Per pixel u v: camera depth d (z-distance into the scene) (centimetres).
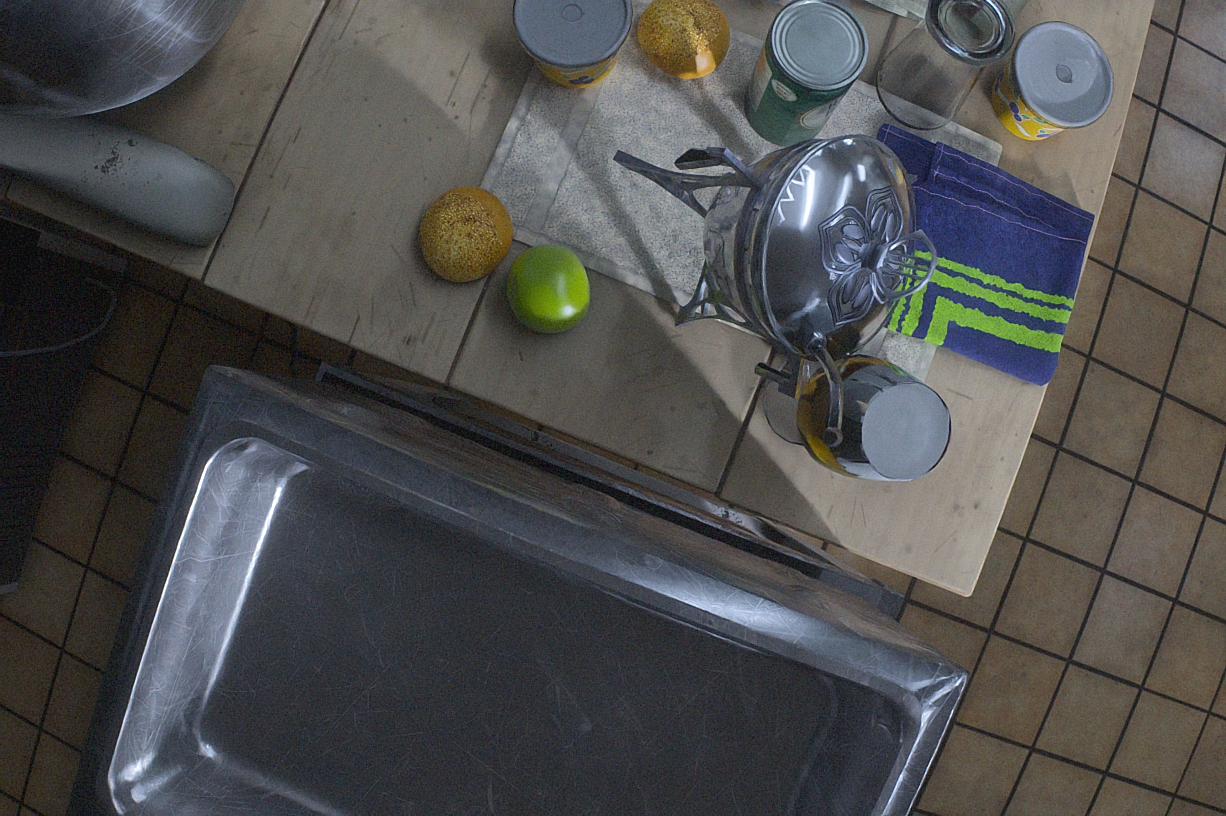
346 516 58.4
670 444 60.4
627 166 52.9
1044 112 55.1
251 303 60.9
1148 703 144.3
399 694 57.9
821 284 42.8
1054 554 145.5
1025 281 59.4
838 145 42.2
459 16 61.7
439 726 57.8
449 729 57.8
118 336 147.1
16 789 143.6
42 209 61.2
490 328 60.7
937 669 48.8
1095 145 61.3
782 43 50.0
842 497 60.3
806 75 50.0
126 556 145.5
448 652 58.0
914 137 60.5
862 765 50.5
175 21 44.7
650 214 60.6
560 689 57.9
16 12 35.6
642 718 57.9
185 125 61.4
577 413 60.5
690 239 60.5
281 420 49.4
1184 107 148.9
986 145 60.9
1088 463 146.2
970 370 60.6
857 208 42.3
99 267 134.9
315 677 57.9
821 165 41.6
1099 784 144.0
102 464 146.2
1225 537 145.5
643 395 60.5
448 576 58.2
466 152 61.2
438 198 58.3
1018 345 59.2
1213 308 147.3
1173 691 144.4
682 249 60.5
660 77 61.0
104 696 48.7
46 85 42.3
